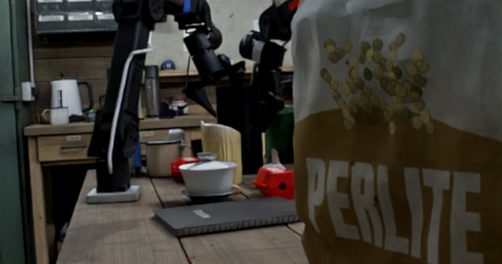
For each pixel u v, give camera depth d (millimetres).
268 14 1375
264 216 832
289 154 1525
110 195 1064
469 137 341
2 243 2684
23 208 2717
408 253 388
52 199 3029
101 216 945
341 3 433
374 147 408
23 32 2917
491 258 337
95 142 1110
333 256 460
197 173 985
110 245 754
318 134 451
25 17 3011
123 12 1184
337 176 433
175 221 826
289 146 1524
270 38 1375
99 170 1083
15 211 2692
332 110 435
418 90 371
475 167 341
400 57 371
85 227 867
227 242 746
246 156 1300
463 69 345
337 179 432
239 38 3258
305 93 465
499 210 328
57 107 2658
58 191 3115
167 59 3183
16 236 2696
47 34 3029
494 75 325
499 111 322
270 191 1008
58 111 2662
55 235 3055
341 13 427
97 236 807
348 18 423
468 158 345
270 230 800
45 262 2639
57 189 3114
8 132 2674
